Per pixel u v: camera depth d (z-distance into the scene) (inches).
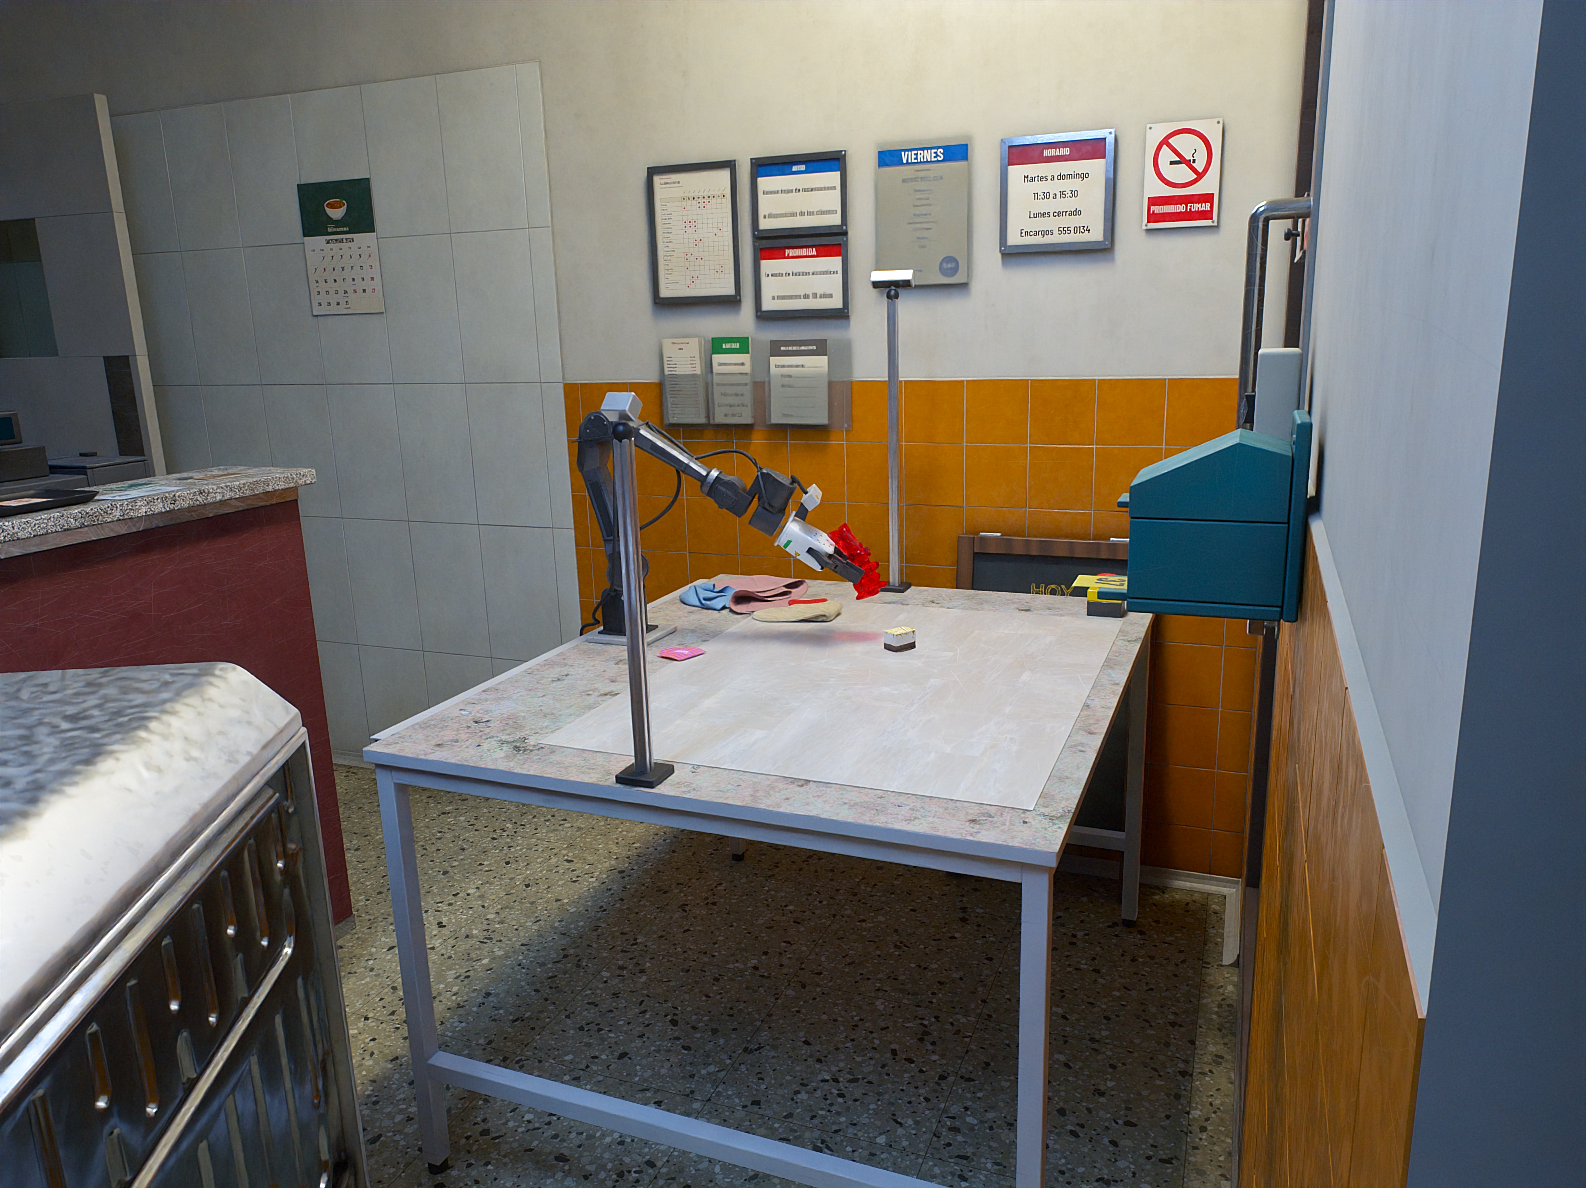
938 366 105.16
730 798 58.20
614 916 104.67
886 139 102.18
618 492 57.25
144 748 43.79
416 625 135.05
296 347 132.13
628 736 67.15
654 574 121.27
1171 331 97.06
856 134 103.07
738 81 105.96
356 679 140.61
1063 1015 88.02
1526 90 9.49
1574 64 7.93
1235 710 102.12
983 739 65.03
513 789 63.36
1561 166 8.09
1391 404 17.33
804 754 63.59
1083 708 69.78
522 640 129.77
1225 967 93.76
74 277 131.10
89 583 72.17
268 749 50.26
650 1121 65.31
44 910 34.41
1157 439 99.24
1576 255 8.17
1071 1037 85.34
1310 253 45.17
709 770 61.90
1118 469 101.04
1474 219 11.46
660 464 117.96
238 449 139.09
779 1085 80.96
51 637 70.07
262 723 51.20
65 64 135.59
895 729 67.00
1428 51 15.74
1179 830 106.50
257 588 84.52
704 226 109.84
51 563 69.79
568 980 94.68
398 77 119.24
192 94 129.66
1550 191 8.15
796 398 109.68
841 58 102.01
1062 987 91.66
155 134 132.61
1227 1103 77.80
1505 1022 9.57
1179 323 96.68
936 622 89.91
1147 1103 78.03
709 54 106.39
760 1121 77.39
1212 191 93.05
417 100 118.70
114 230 127.68
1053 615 91.19
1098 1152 73.63
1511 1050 9.60
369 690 140.21
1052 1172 72.04
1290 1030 26.41
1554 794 9.03
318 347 130.93
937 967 94.98
